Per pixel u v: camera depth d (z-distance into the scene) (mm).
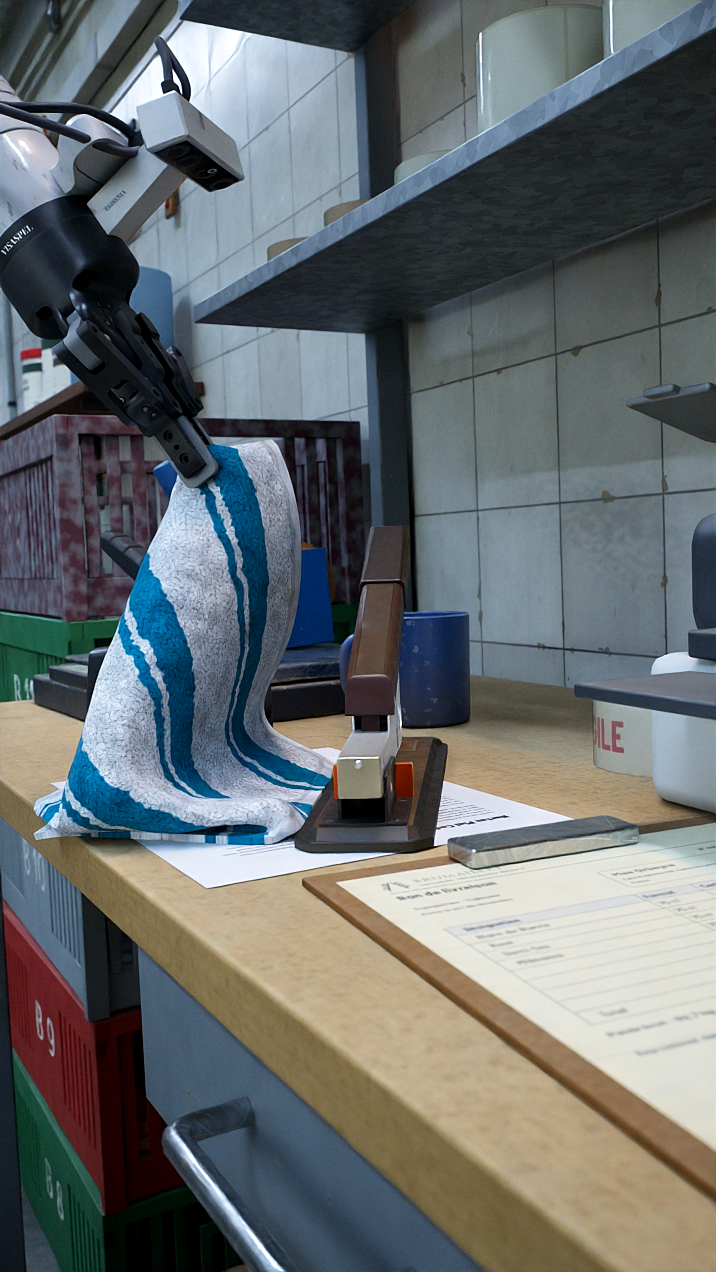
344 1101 344
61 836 629
